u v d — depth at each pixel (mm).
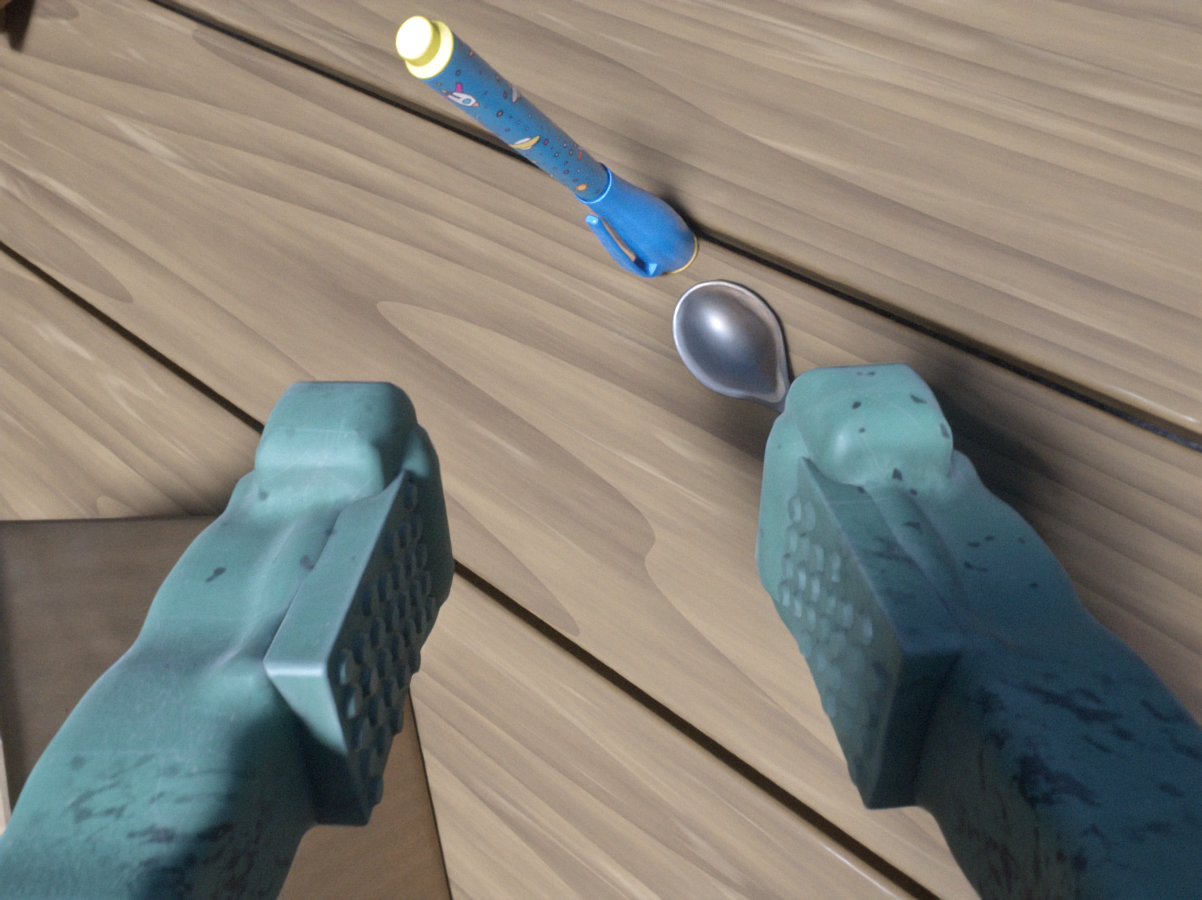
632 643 289
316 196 359
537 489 307
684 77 292
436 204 333
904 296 258
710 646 277
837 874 257
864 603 78
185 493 382
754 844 268
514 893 302
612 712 290
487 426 317
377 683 81
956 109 254
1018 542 83
